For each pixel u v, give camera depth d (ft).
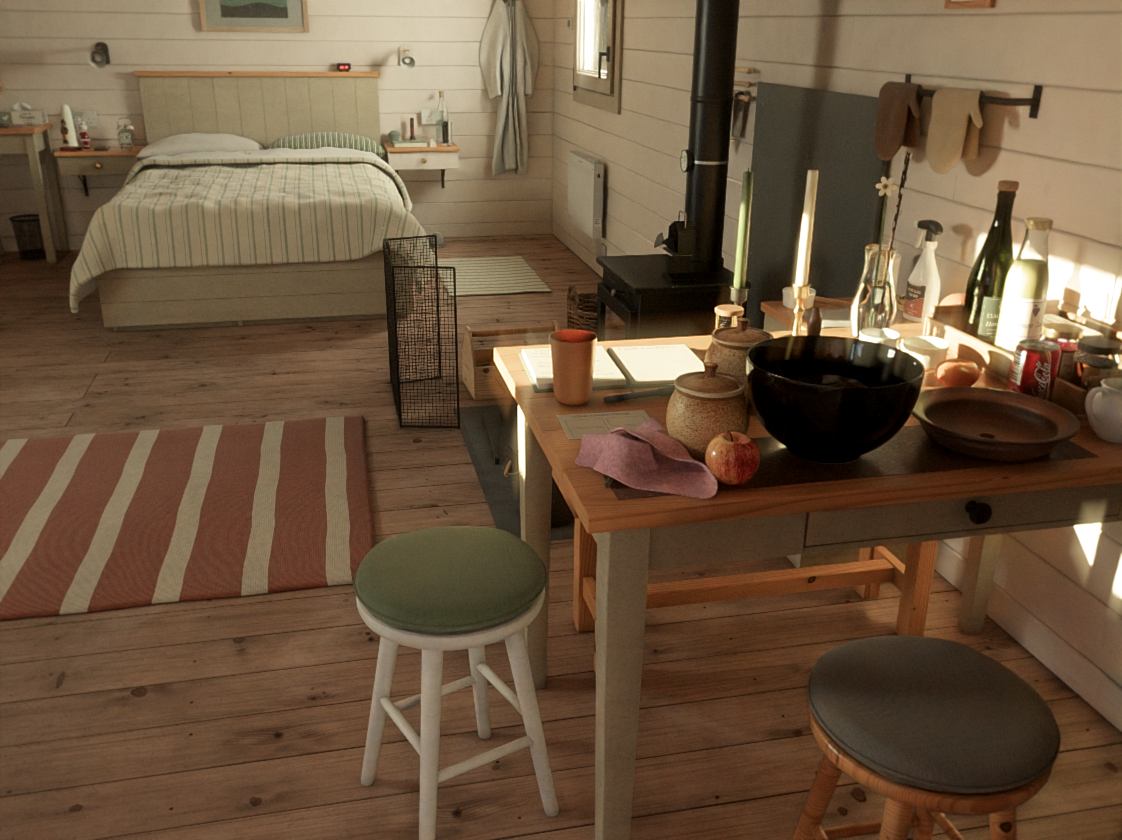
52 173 20.139
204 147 19.361
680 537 4.681
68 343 14.865
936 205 8.495
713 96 9.809
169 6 19.693
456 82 21.325
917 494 4.674
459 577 5.507
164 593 8.371
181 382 13.321
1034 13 7.228
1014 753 4.230
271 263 15.338
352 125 21.058
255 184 16.762
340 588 8.520
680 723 6.917
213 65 20.229
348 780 6.374
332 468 10.745
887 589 8.581
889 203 9.194
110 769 6.455
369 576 5.528
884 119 8.614
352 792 6.275
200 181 16.855
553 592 8.486
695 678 7.388
